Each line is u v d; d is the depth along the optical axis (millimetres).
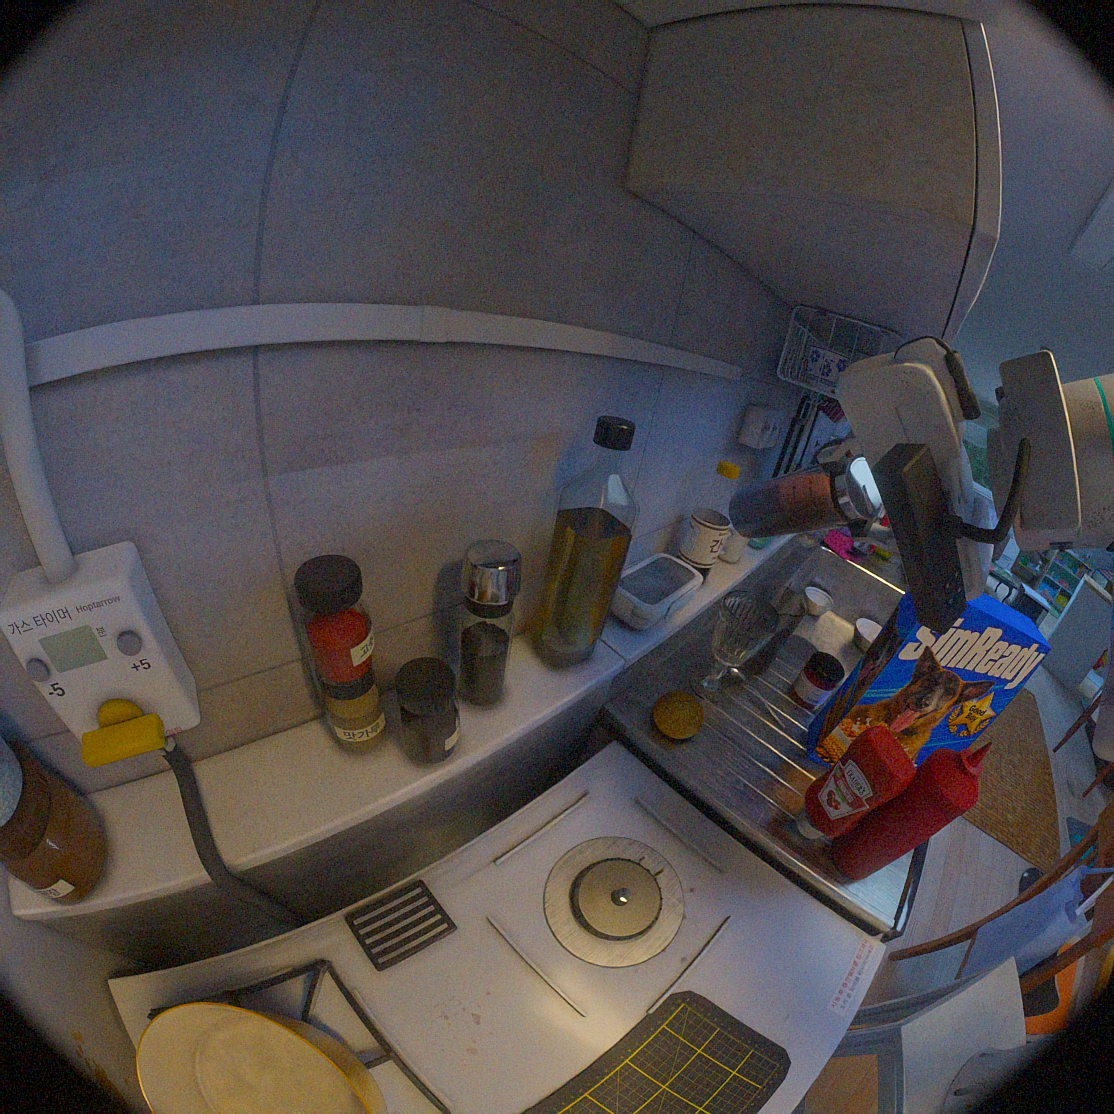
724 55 159
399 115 151
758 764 458
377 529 291
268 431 205
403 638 360
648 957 255
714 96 184
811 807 358
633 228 306
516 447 347
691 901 311
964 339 2147
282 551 244
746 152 191
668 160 234
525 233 249
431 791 330
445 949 246
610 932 272
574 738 517
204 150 98
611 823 395
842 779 331
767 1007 188
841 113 131
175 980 113
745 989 212
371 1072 115
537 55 164
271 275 163
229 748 267
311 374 208
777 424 692
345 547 278
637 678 568
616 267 318
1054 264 565
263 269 158
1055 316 858
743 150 192
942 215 120
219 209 124
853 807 305
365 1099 67
